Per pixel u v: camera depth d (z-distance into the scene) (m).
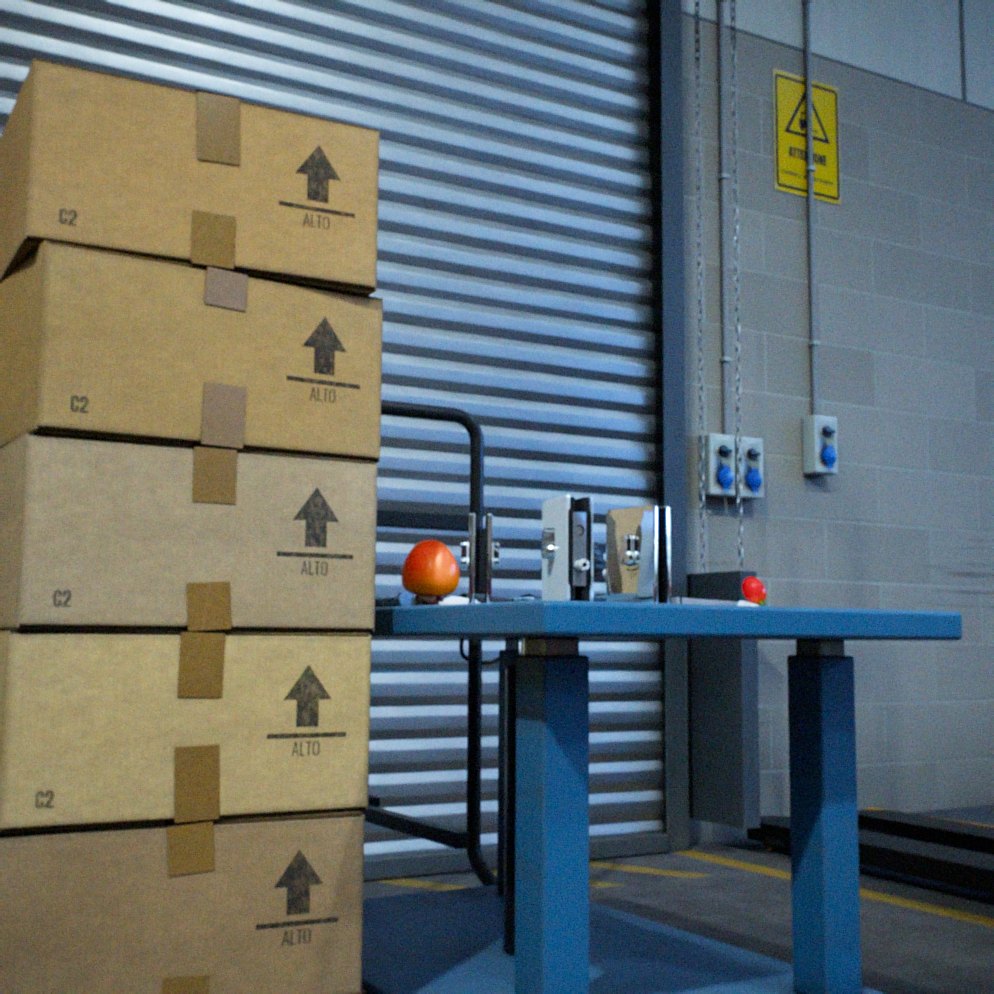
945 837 3.558
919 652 4.428
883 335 4.486
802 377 4.272
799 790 1.599
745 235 4.204
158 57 3.208
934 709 4.438
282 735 1.424
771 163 4.293
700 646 3.813
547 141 3.792
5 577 1.358
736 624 1.379
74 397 1.338
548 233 3.755
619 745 3.651
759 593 1.754
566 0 3.876
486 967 1.693
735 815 3.634
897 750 4.330
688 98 4.135
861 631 1.472
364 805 1.464
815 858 1.568
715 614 1.366
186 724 1.373
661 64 3.949
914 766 4.364
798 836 1.595
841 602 4.265
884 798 4.279
